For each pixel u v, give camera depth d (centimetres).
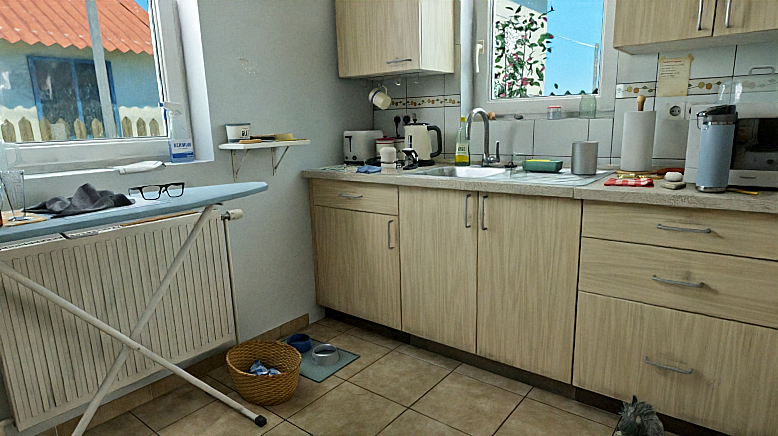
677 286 147.1
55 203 127.7
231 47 203.3
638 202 145.9
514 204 176.2
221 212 208.4
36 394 152.6
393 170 211.6
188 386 201.1
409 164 226.3
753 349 137.7
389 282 223.5
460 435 164.7
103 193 144.1
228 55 202.6
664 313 150.9
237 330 214.0
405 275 216.4
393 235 216.4
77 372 161.2
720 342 142.6
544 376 188.7
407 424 171.6
